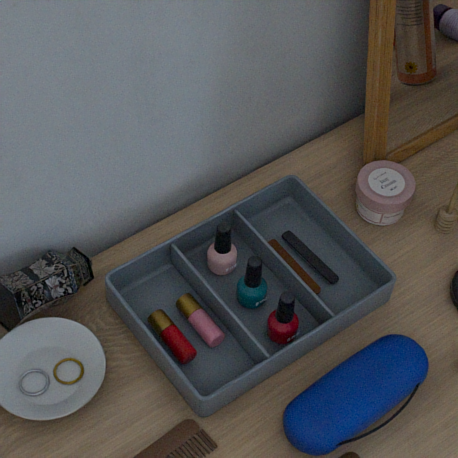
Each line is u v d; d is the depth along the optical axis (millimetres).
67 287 931
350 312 934
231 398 897
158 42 861
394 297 989
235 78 971
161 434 885
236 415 900
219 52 925
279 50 984
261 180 1076
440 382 931
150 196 1024
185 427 886
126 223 1031
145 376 920
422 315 977
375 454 883
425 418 907
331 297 982
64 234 976
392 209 1015
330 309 973
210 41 905
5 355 907
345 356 944
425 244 1032
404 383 888
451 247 1032
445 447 890
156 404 903
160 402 904
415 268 1013
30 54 776
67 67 812
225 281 987
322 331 923
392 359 900
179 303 949
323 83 1081
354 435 872
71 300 968
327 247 1020
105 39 817
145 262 968
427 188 1081
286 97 1054
